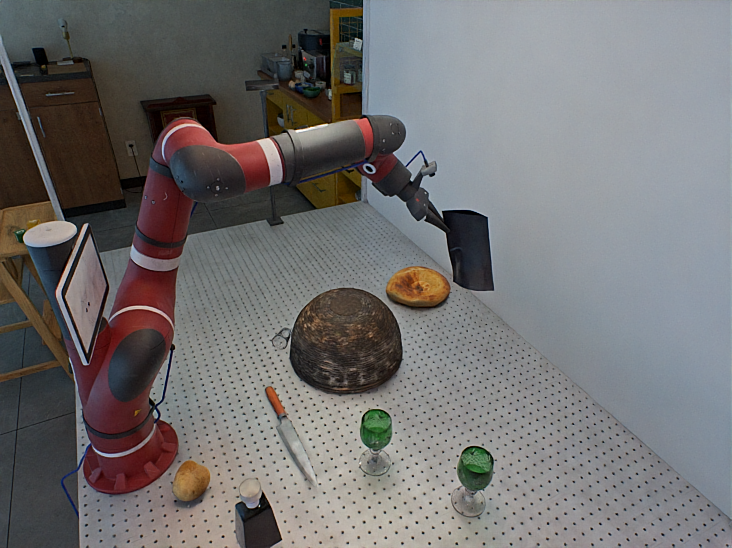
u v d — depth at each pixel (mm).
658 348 1159
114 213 3964
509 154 1452
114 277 1842
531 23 1269
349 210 2330
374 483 1157
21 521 1868
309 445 1242
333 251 2020
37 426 2231
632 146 1099
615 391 1304
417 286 1798
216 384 1407
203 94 4261
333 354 1343
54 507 1916
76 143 3604
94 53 3773
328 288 1804
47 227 884
